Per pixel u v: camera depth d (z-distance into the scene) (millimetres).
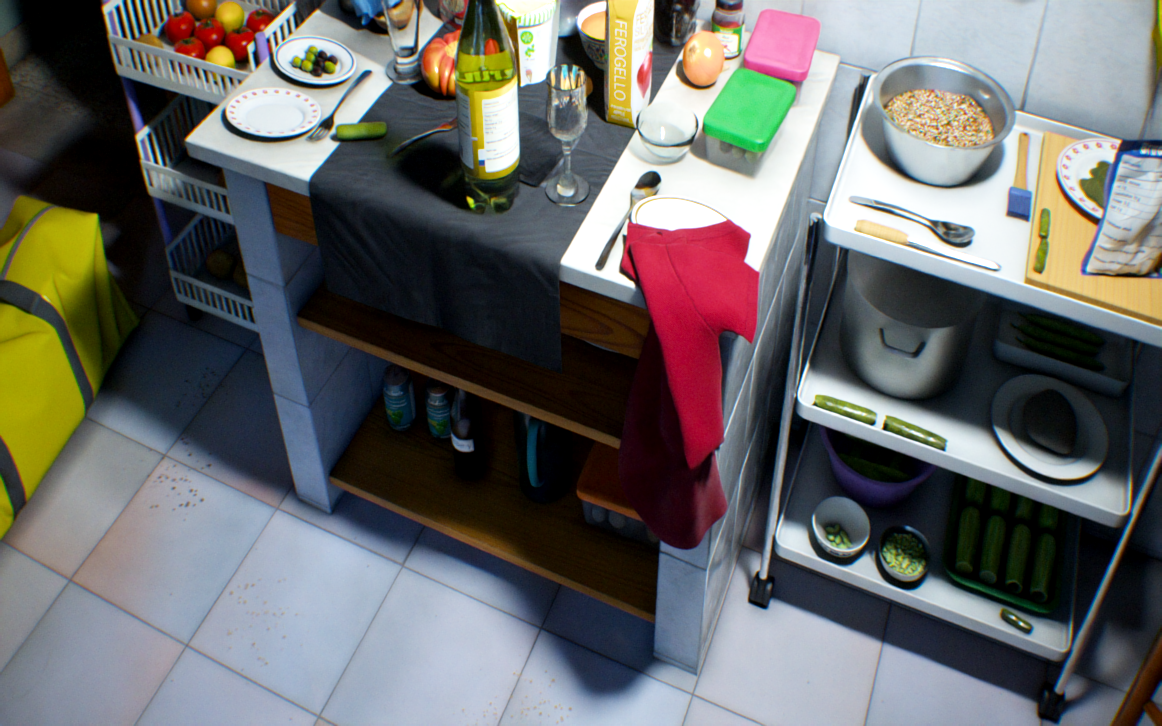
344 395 2181
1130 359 1809
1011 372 1843
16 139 3139
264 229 1826
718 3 1803
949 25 1752
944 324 1702
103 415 2418
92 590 2111
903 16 1778
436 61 1737
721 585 2047
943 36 1766
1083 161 1657
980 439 1745
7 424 2121
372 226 1619
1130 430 1726
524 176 1625
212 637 2046
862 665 2006
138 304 2662
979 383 1826
